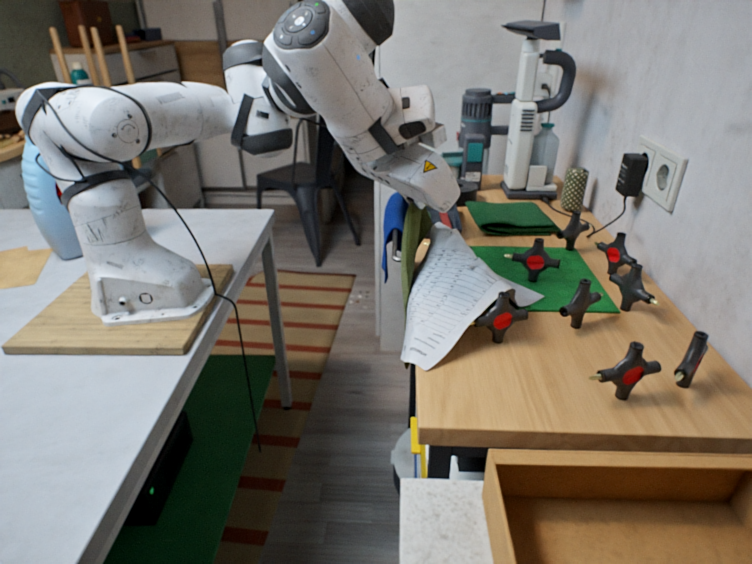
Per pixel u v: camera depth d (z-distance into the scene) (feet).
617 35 3.087
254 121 3.117
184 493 3.934
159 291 2.899
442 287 2.283
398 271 6.189
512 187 3.619
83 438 2.198
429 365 1.932
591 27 3.523
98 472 2.036
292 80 1.894
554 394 1.801
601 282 2.537
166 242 4.051
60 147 2.531
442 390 1.823
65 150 2.509
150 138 2.580
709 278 2.117
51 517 1.856
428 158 2.047
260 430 5.507
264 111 3.103
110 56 7.734
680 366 1.726
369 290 8.265
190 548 3.531
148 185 7.979
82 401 2.406
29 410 2.353
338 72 1.729
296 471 5.030
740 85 1.946
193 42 10.232
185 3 9.890
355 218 11.116
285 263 9.157
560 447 1.678
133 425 2.266
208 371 5.261
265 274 4.900
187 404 4.822
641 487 1.450
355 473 5.006
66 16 7.534
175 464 4.031
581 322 2.157
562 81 3.348
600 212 3.295
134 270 2.842
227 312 3.433
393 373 6.378
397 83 5.116
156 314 2.925
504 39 4.869
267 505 4.673
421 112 1.941
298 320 7.454
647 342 2.080
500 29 4.829
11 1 6.858
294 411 5.766
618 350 2.032
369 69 1.820
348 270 8.901
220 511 3.791
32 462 2.082
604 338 2.106
